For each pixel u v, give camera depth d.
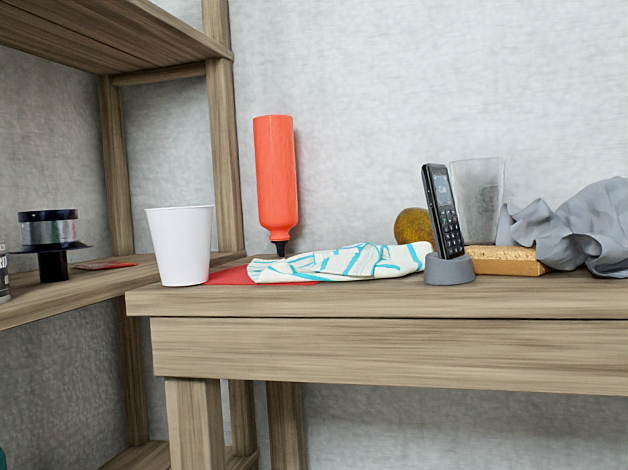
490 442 0.989
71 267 0.931
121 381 1.170
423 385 0.572
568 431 0.948
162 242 0.662
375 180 1.011
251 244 1.095
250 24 1.057
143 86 1.138
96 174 1.116
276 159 0.951
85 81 1.094
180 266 0.665
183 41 0.918
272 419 1.029
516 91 0.927
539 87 0.916
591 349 0.521
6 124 0.902
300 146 1.048
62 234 0.713
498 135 0.941
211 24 1.026
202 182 1.116
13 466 0.890
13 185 0.911
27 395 0.923
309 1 1.019
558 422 0.951
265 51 1.053
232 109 1.057
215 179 1.050
